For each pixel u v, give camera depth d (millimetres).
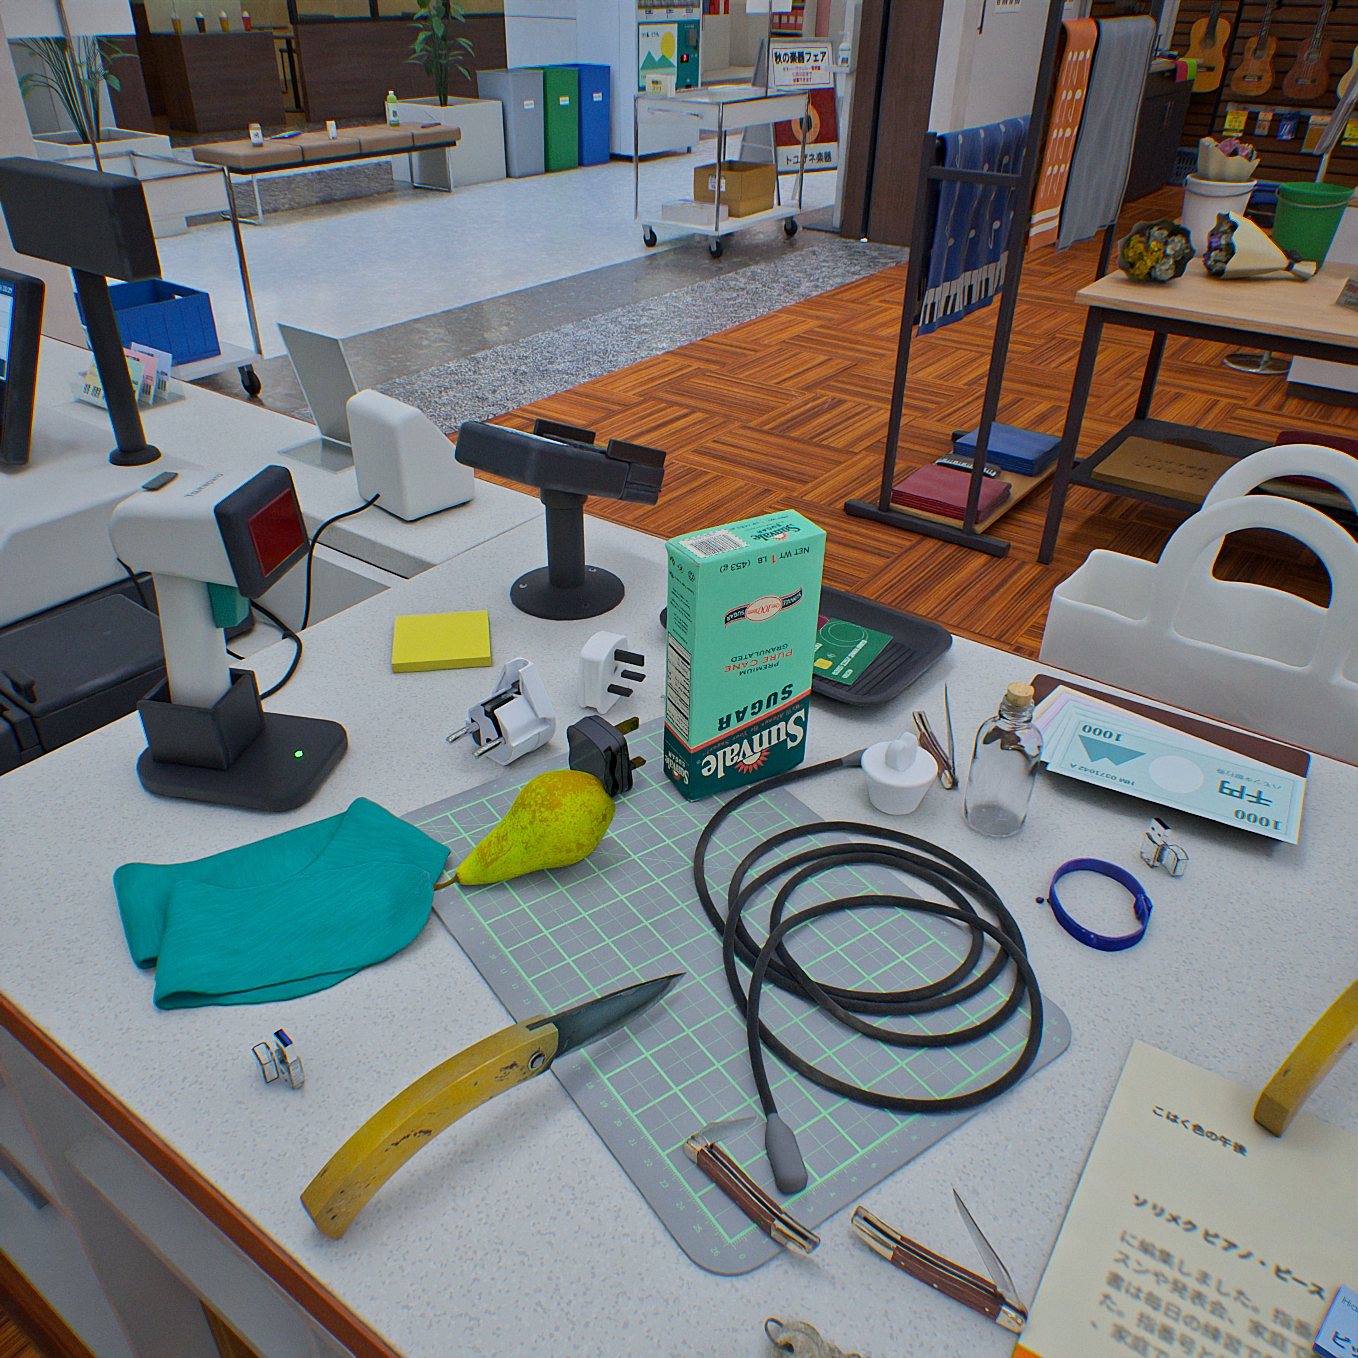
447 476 1101
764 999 593
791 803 732
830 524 3272
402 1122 476
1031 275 5998
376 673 865
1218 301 2622
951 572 3020
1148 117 7526
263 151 6660
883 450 3782
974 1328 453
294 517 673
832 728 810
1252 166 2922
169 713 714
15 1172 1318
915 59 6094
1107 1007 594
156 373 1365
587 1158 515
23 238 1015
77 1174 873
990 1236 486
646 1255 477
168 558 644
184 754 730
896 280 5863
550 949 621
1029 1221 492
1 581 968
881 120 6342
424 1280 466
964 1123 533
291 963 607
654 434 3885
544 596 959
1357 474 853
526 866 654
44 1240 1311
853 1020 572
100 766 761
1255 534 3249
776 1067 556
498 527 1092
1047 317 5270
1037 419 4064
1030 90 6977
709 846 695
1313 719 827
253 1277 793
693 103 5905
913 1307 459
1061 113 2623
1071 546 3166
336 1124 529
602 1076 550
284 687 847
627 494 933
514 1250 478
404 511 1086
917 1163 515
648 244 6480
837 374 4487
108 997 592
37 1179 1005
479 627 908
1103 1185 504
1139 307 2616
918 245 2864
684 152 9800
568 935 630
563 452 850
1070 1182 508
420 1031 575
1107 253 3308
